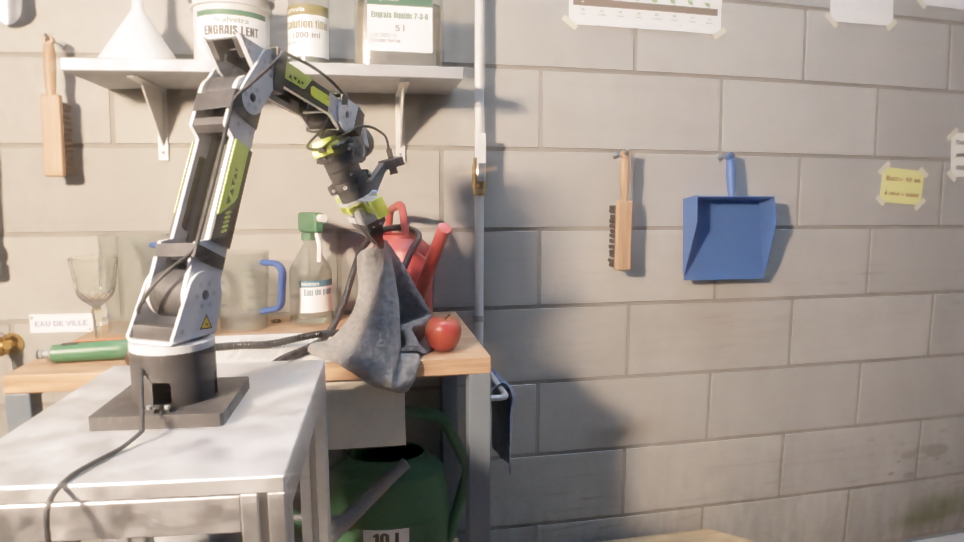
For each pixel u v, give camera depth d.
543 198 1.569
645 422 1.691
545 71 1.535
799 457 1.798
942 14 1.727
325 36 1.303
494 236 1.557
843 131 1.706
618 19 1.551
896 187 1.756
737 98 1.636
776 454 1.781
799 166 1.696
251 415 0.701
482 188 1.480
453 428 1.397
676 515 1.742
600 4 1.539
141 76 1.221
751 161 1.664
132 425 0.651
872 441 1.841
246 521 0.549
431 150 1.506
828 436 1.809
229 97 0.754
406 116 1.486
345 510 1.212
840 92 1.691
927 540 1.809
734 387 1.730
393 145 1.490
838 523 1.852
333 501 1.340
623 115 1.584
